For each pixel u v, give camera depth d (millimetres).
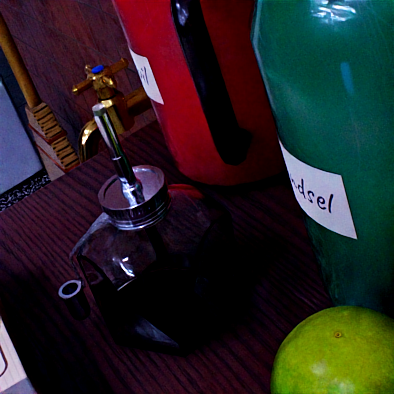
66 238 459
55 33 1146
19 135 1887
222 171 431
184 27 340
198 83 354
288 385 259
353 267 298
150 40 402
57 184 515
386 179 263
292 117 276
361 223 280
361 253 289
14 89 2776
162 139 515
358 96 248
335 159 269
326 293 339
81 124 1301
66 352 378
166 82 414
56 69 1256
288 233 393
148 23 395
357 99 249
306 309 346
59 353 379
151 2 385
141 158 505
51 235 467
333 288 322
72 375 364
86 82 828
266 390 318
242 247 397
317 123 266
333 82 250
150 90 432
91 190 494
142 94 856
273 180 434
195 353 348
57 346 384
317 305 346
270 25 265
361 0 238
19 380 294
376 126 252
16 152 1898
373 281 294
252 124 412
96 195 487
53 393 358
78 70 1139
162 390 337
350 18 240
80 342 380
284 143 297
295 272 368
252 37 280
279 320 347
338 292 319
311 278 361
